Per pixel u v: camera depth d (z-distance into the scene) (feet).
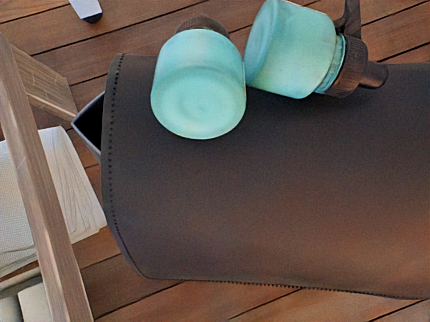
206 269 1.019
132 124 0.772
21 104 1.735
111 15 2.523
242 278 1.103
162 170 0.778
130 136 0.768
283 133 0.815
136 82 0.799
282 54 0.663
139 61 0.835
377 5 2.560
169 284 2.135
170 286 2.208
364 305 2.125
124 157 0.764
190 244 0.892
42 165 1.696
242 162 0.806
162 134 0.778
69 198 2.195
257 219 0.848
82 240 2.186
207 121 0.677
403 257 0.932
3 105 1.612
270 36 0.656
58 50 2.460
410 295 1.150
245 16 2.535
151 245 0.891
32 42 2.469
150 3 2.548
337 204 0.851
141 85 0.798
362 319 2.108
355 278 1.014
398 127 0.822
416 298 1.174
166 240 0.872
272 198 0.832
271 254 0.927
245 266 0.991
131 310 2.103
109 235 2.194
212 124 0.683
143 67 0.823
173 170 0.782
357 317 2.110
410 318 2.114
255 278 1.104
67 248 1.629
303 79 0.695
